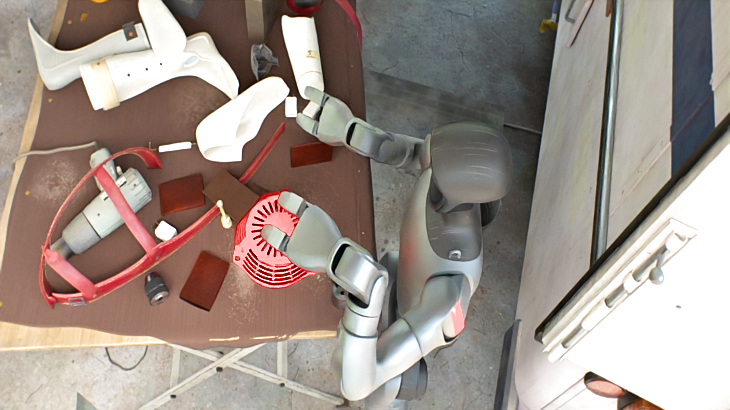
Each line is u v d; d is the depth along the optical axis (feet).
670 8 3.681
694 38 3.197
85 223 3.762
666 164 3.121
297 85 4.607
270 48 4.878
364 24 9.079
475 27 9.293
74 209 4.023
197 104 4.538
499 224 7.655
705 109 2.846
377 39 8.960
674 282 2.592
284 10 5.094
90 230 3.771
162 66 4.616
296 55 4.604
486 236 7.552
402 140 4.020
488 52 9.069
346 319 2.865
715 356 2.848
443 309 2.996
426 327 2.997
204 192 4.078
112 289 3.769
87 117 4.380
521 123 8.480
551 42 9.310
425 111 8.377
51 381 6.199
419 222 3.322
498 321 7.027
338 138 3.894
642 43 4.035
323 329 3.810
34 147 4.216
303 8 5.013
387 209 7.588
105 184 3.582
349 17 5.109
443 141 2.775
